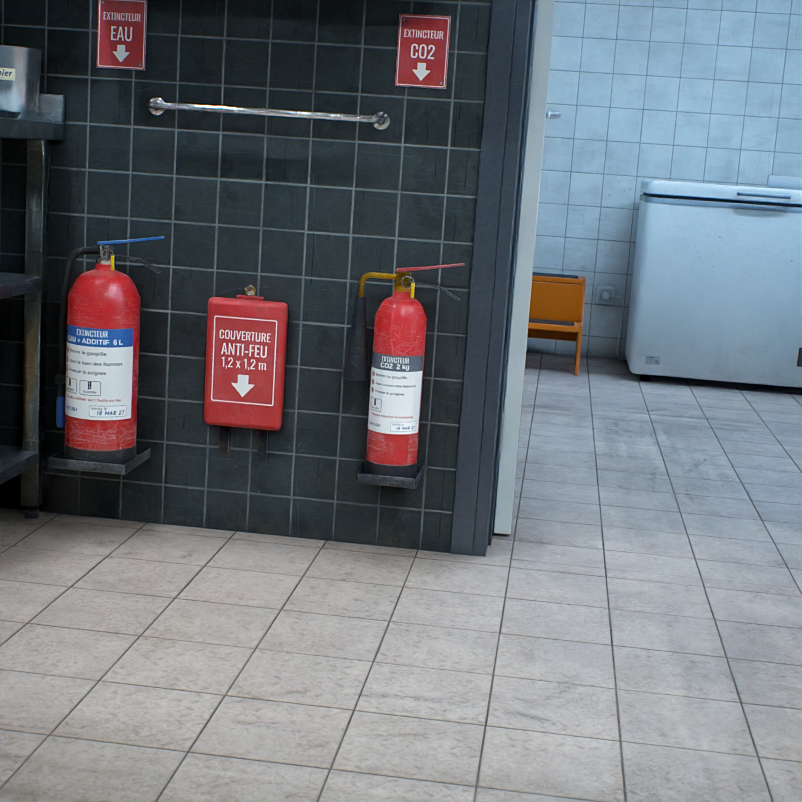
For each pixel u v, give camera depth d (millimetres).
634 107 6064
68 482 3082
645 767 1981
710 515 3489
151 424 3033
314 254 2920
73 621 2416
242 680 2201
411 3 2805
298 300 2942
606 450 4207
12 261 3010
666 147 6076
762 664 2436
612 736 2082
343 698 2157
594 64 6054
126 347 2869
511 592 2748
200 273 2959
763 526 3411
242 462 3021
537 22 2943
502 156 2826
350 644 2396
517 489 3623
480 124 2828
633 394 5303
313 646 2374
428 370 2931
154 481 3055
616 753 2022
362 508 3004
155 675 2198
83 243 2982
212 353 2949
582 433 4451
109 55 2900
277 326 2920
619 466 3991
